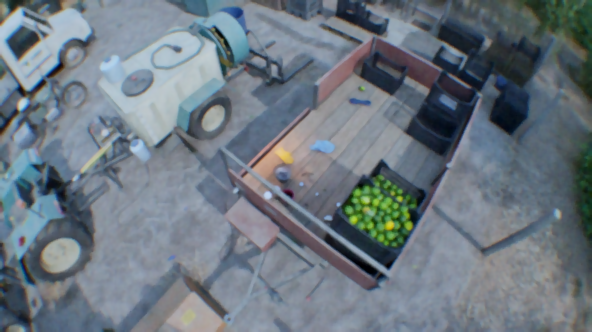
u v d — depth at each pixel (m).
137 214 3.442
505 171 3.858
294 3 5.511
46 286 2.754
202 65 3.293
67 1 6.872
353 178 2.965
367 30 5.310
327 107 3.453
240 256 3.233
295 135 3.232
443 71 3.058
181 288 2.707
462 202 3.596
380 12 6.040
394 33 5.574
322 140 3.202
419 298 2.966
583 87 5.089
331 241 2.431
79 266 2.877
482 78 4.581
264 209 2.675
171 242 3.282
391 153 3.129
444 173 2.606
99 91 4.688
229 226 3.418
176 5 6.307
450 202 3.598
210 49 3.282
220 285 3.048
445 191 3.683
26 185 2.561
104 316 2.710
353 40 5.318
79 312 2.675
